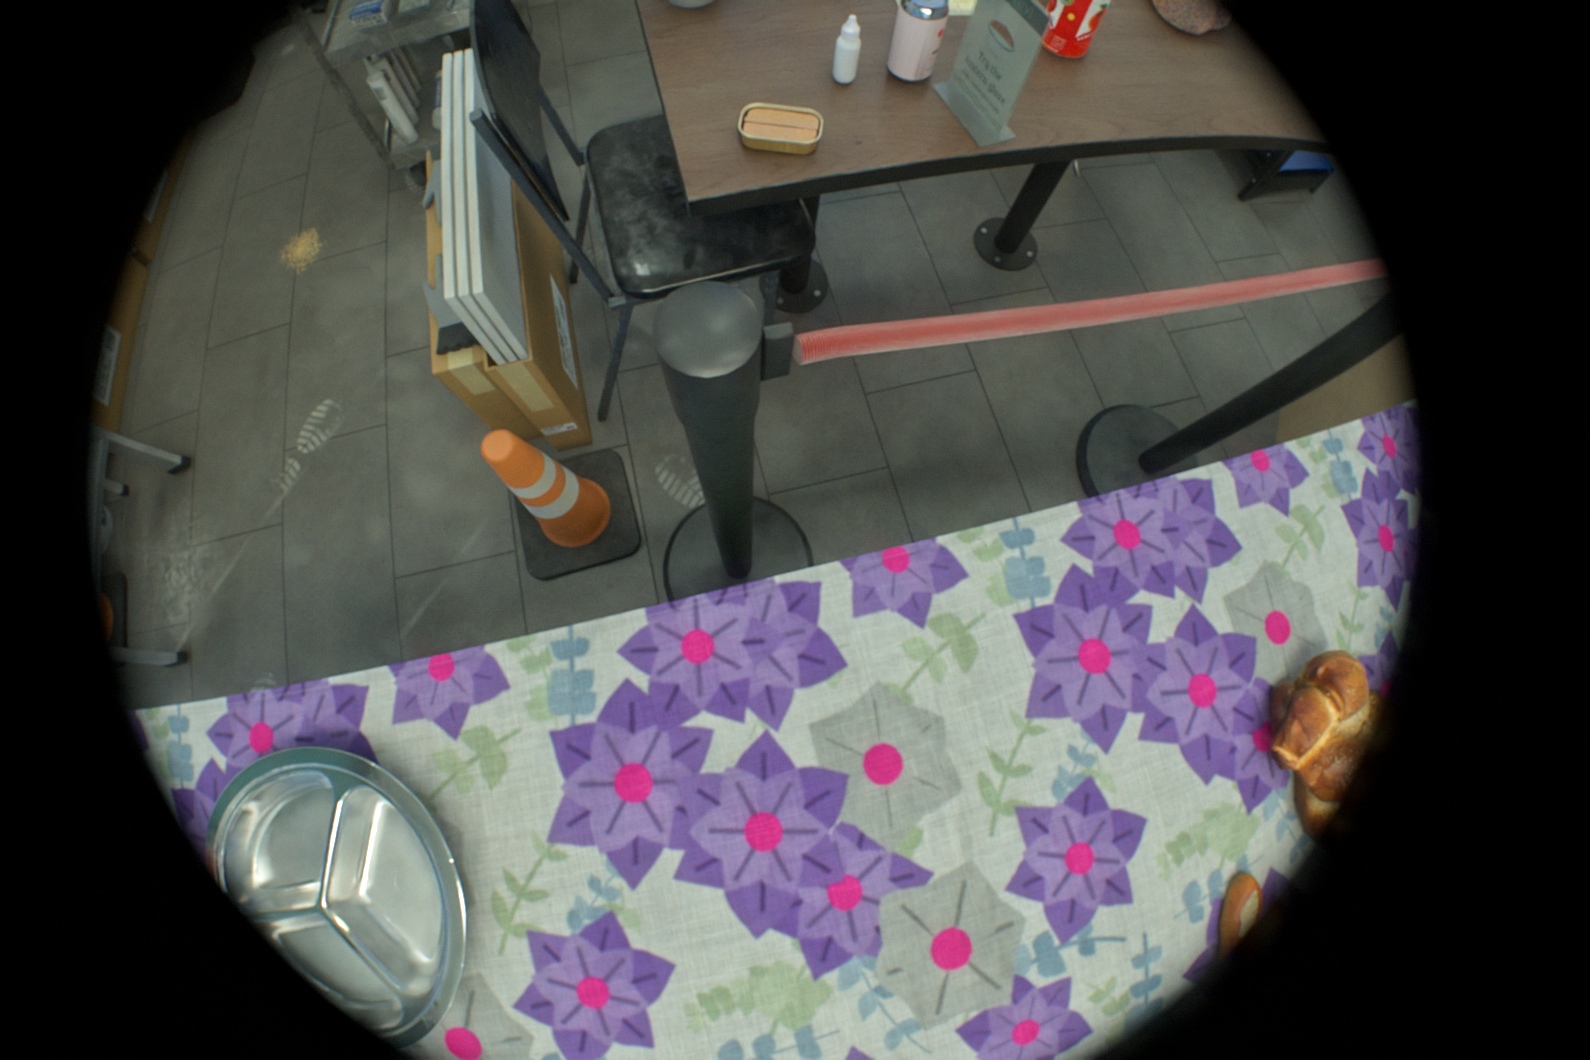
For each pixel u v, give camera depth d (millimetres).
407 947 369
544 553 1318
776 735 422
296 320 1533
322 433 1429
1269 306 1568
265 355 1500
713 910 386
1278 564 459
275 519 1359
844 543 1351
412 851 392
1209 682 431
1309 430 1306
